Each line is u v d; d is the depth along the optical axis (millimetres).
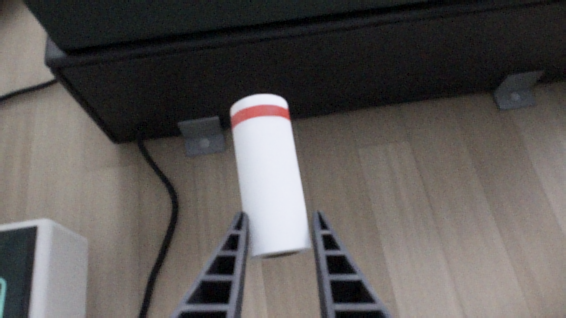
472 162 316
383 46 265
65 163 324
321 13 237
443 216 299
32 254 204
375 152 322
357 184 311
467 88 329
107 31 225
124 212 306
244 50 248
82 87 256
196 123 309
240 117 153
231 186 313
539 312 271
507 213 299
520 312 271
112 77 252
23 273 200
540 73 320
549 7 255
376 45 263
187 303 104
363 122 333
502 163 316
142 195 311
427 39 265
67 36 224
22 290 197
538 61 309
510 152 319
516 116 332
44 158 326
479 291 277
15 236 208
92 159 325
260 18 233
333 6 234
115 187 315
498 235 293
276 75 275
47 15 209
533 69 318
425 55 280
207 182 315
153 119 300
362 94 313
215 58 250
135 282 285
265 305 277
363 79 295
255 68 265
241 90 284
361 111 337
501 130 327
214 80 270
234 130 156
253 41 243
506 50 290
